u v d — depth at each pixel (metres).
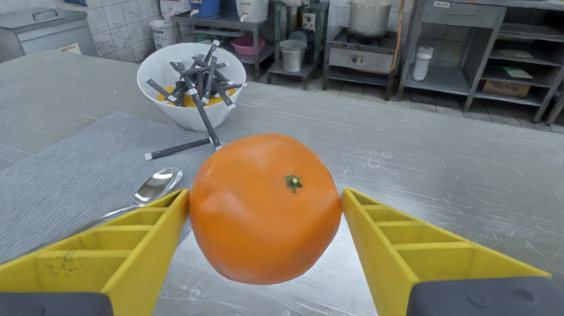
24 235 0.329
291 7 2.440
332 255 0.322
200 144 0.481
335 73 2.601
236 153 0.123
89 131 0.511
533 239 0.344
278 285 0.292
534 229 0.357
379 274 0.091
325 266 0.311
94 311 0.060
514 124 2.168
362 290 0.290
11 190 0.387
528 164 0.466
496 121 2.200
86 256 0.078
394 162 0.464
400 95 2.406
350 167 0.451
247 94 0.656
